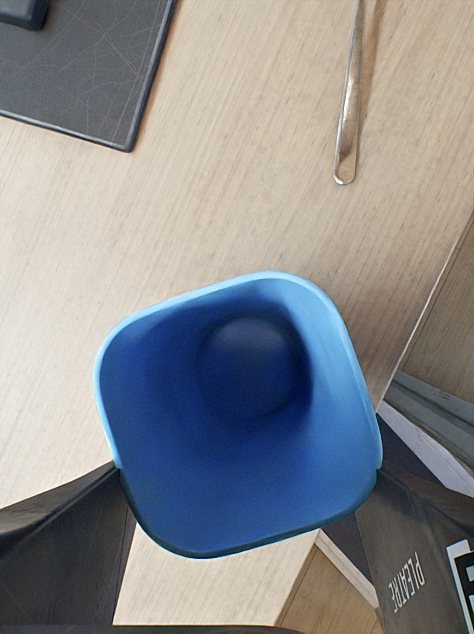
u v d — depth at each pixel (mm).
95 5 213
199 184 218
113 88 213
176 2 218
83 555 96
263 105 216
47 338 222
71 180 221
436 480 853
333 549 964
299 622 1118
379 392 215
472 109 211
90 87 214
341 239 215
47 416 222
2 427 223
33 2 203
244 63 216
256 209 217
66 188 221
